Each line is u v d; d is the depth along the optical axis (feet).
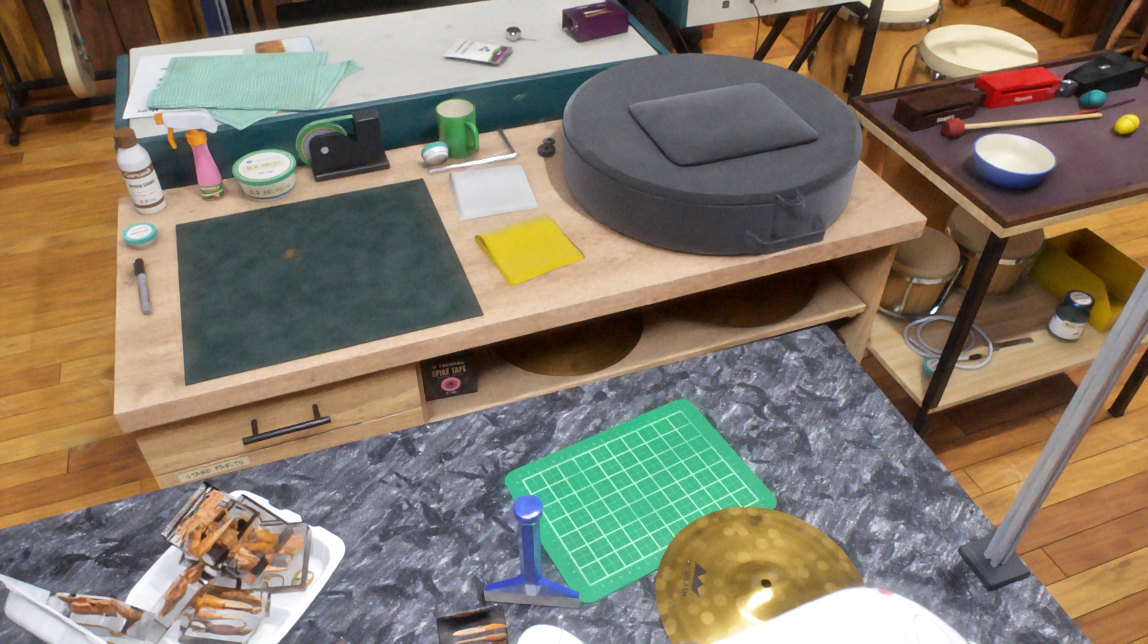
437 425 4.040
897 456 3.935
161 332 4.537
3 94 11.698
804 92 5.698
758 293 6.093
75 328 8.296
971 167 5.702
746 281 6.145
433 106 5.951
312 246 5.077
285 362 4.384
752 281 6.153
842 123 5.403
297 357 4.394
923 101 6.023
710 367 4.343
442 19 6.827
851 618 1.406
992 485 7.039
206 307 4.668
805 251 5.164
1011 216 5.212
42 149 10.676
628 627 3.303
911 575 3.483
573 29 6.516
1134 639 6.064
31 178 10.198
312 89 5.887
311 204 5.394
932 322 7.024
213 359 4.376
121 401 4.176
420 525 3.632
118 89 5.895
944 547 3.582
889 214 5.407
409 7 11.953
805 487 3.800
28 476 6.997
